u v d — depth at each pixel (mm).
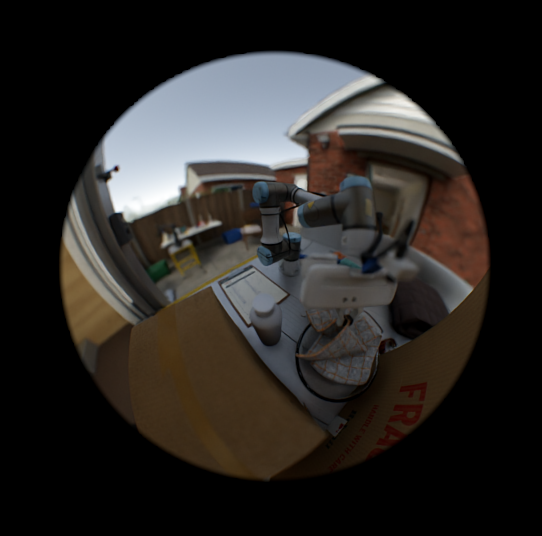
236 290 483
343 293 150
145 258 1645
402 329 223
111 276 142
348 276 145
